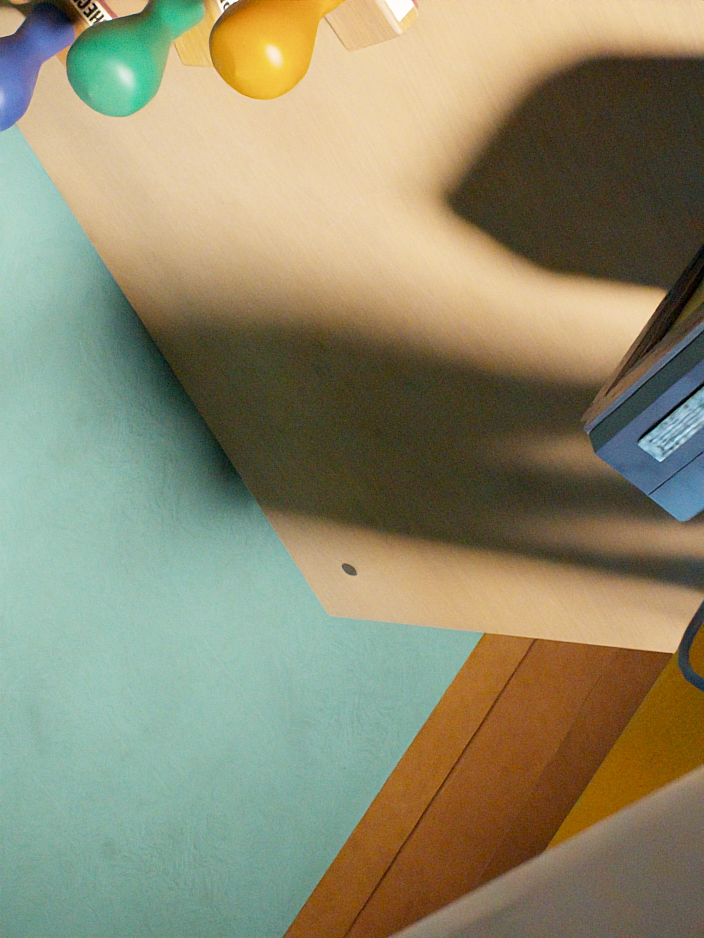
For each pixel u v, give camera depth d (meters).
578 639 0.842
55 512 0.829
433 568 0.862
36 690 0.825
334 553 0.896
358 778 0.974
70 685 0.838
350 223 0.729
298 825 0.943
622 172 0.641
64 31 0.704
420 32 0.644
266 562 0.922
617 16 0.597
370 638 0.977
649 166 0.633
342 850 0.967
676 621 0.797
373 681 0.979
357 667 0.970
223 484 0.900
